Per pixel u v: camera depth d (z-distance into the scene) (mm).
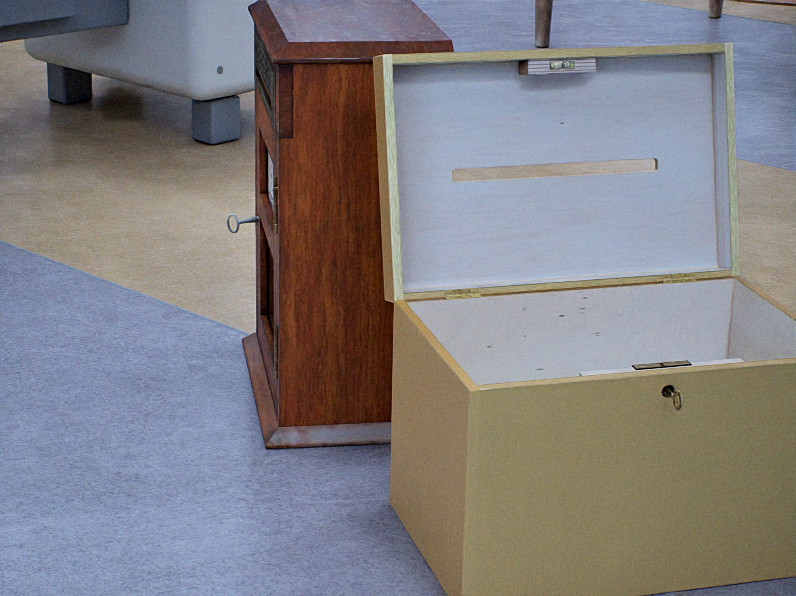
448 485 1318
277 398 1614
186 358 1808
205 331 1885
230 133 2671
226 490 1512
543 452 1283
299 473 1548
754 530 1357
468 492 1277
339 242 1555
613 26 3688
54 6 2513
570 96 1486
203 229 2241
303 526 1450
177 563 1384
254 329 1894
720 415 1315
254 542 1421
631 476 1311
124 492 1504
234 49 2609
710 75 1519
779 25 3739
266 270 1760
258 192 1749
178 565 1381
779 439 1336
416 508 1410
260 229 1745
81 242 2178
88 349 1827
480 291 1450
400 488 1455
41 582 1350
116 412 1670
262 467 1558
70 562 1382
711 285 1501
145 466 1555
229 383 1745
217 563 1385
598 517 1315
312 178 1532
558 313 1470
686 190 1521
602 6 3924
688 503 1332
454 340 1452
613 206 1504
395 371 1444
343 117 1518
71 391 1717
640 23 3728
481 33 3581
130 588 1344
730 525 1350
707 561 1355
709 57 1517
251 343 1823
